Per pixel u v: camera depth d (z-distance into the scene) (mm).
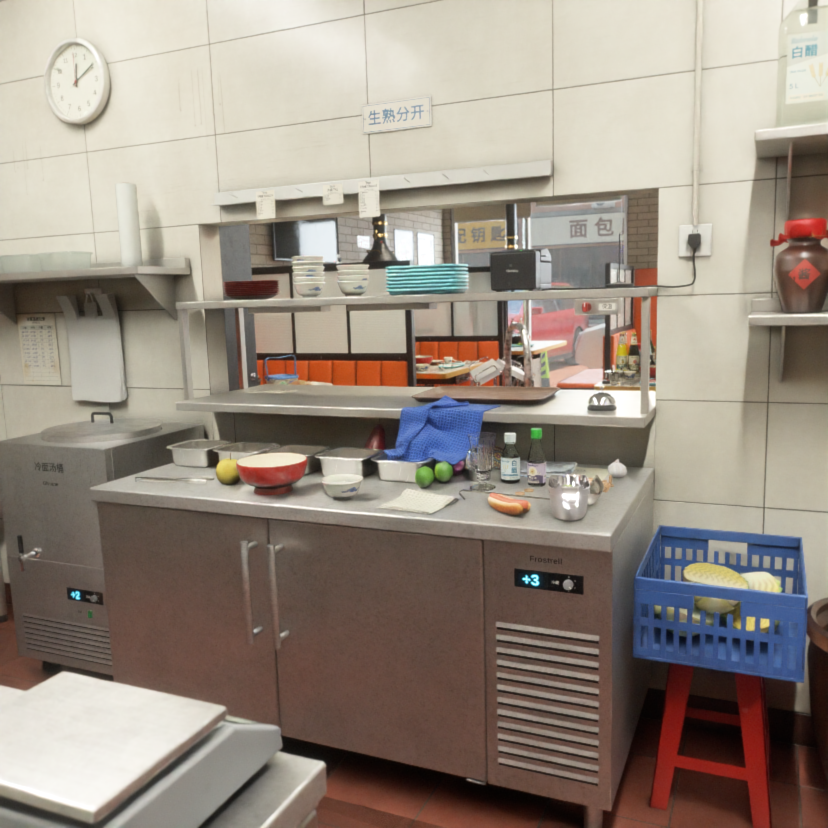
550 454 2502
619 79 2254
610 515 1887
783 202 2136
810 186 2105
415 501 2048
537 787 1928
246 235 3355
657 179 2254
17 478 2749
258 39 2692
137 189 2991
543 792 1924
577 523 1831
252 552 2163
